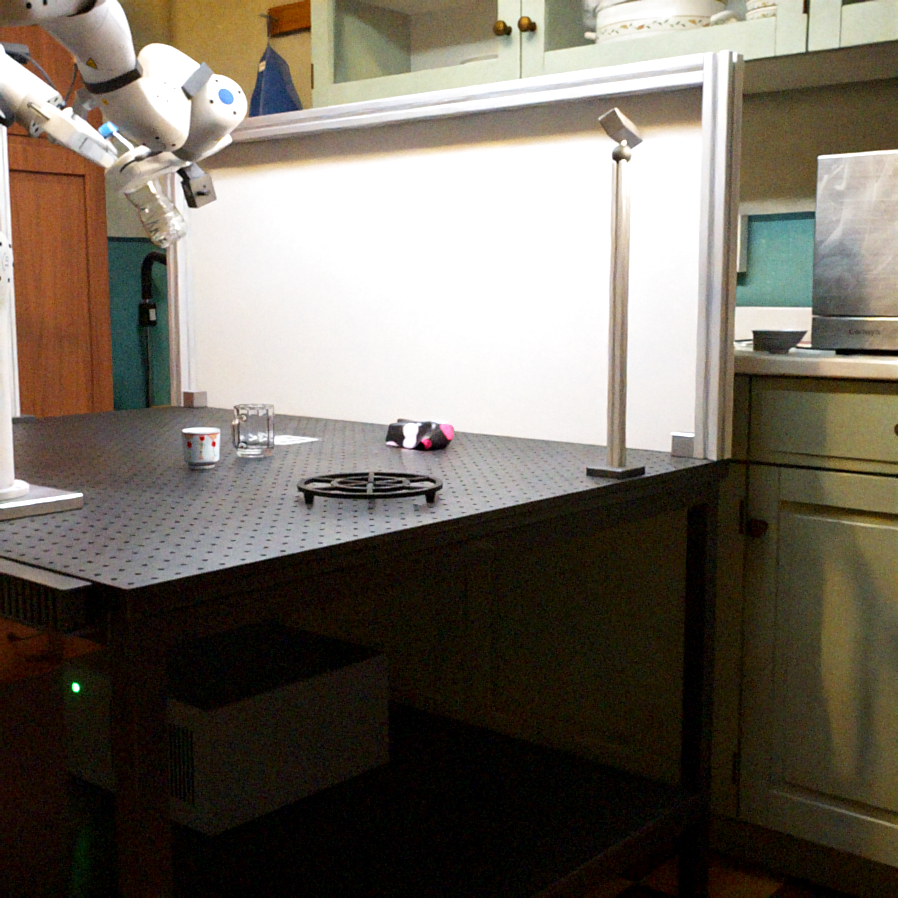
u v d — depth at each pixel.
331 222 2.359
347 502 1.463
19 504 1.358
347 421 2.370
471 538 1.408
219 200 2.572
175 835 1.743
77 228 2.865
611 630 2.217
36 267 2.792
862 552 1.900
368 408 2.344
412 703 2.556
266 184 2.471
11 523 1.332
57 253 2.830
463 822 1.785
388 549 1.287
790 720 2.008
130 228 3.572
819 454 1.923
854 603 1.917
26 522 1.338
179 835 1.743
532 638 2.336
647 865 2.141
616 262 1.644
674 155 1.860
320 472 1.705
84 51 1.501
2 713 2.247
